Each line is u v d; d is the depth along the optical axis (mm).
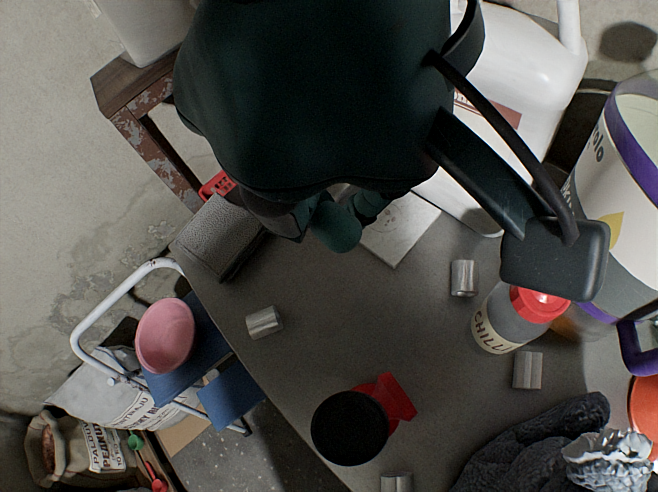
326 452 119
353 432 126
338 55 52
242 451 944
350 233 141
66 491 668
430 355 286
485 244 334
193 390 1032
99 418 715
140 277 551
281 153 64
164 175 419
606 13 145
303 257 389
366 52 51
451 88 66
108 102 298
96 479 696
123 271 828
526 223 58
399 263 352
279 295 368
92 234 690
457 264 312
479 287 310
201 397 859
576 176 184
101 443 799
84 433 768
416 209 376
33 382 718
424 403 262
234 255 381
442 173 320
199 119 74
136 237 804
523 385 225
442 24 55
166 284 989
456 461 221
